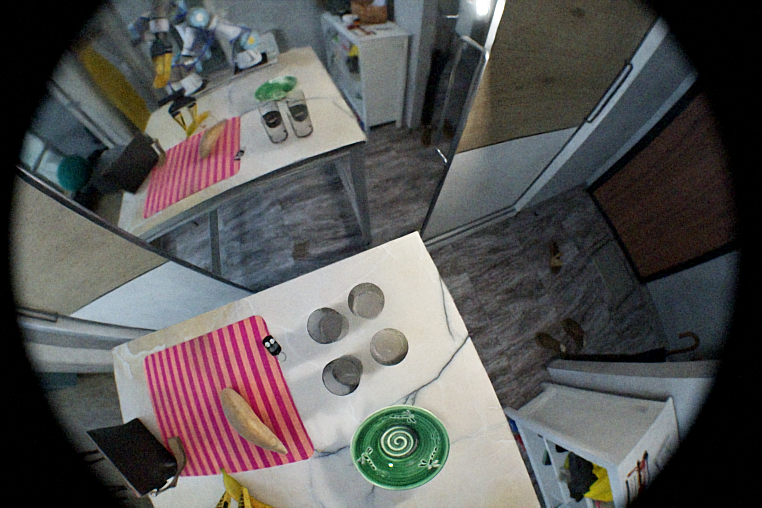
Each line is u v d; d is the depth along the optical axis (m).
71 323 0.497
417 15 0.247
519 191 1.290
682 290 0.903
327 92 0.327
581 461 0.459
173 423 0.365
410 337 0.464
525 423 0.855
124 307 0.654
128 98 0.178
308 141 0.405
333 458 0.364
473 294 1.361
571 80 0.498
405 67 0.329
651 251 1.150
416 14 0.245
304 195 0.543
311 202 0.579
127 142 0.223
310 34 0.232
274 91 0.289
